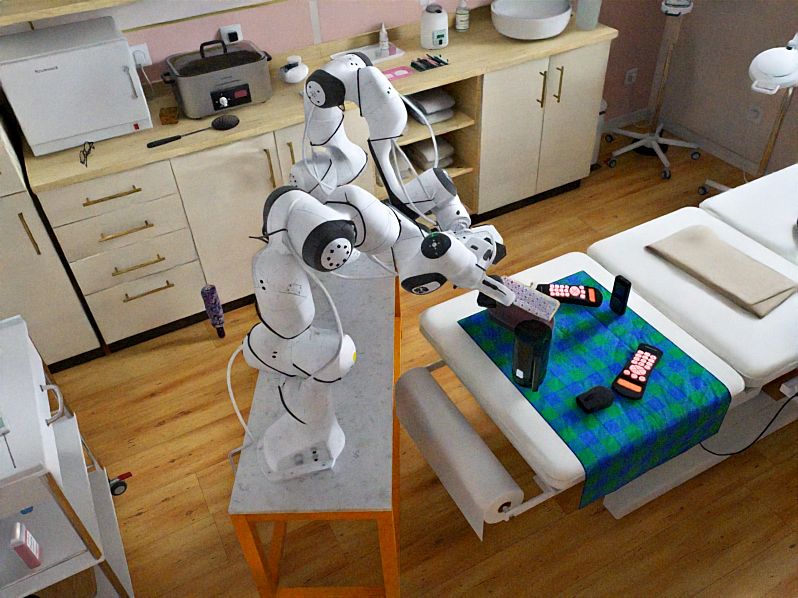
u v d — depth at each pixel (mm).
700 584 2003
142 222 2526
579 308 2020
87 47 2253
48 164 2357
